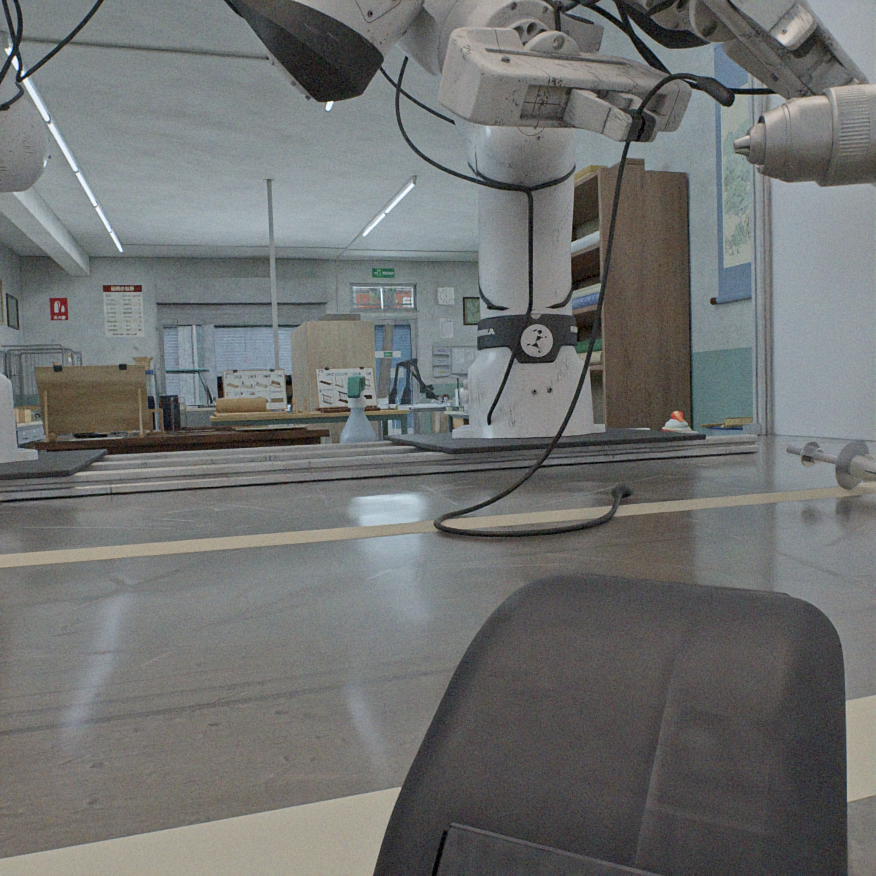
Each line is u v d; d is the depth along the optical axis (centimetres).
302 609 30.3
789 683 5.8
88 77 470.7
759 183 117.3
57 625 29.1
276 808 15.6
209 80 482.9
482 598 31.0
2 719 20.4
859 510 48.4
